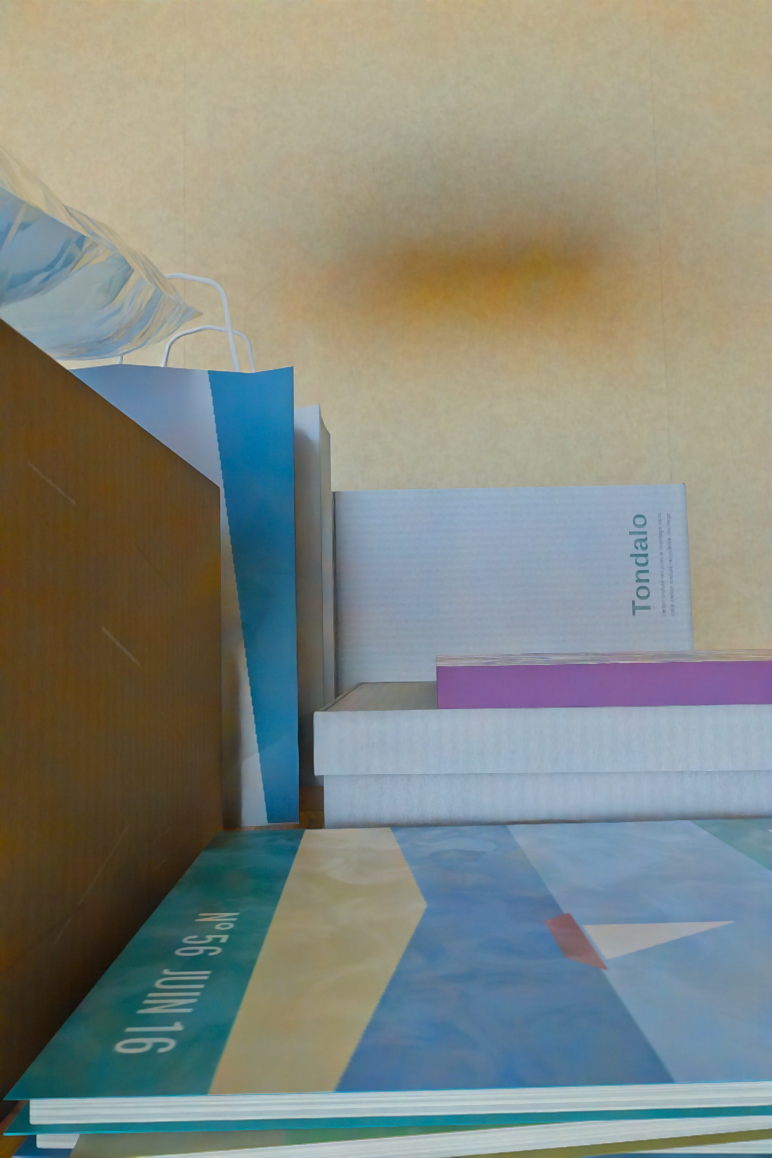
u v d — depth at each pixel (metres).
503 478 0.864
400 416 0.868
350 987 0.201
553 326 0.877
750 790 0.418
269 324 0.875
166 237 0.881
